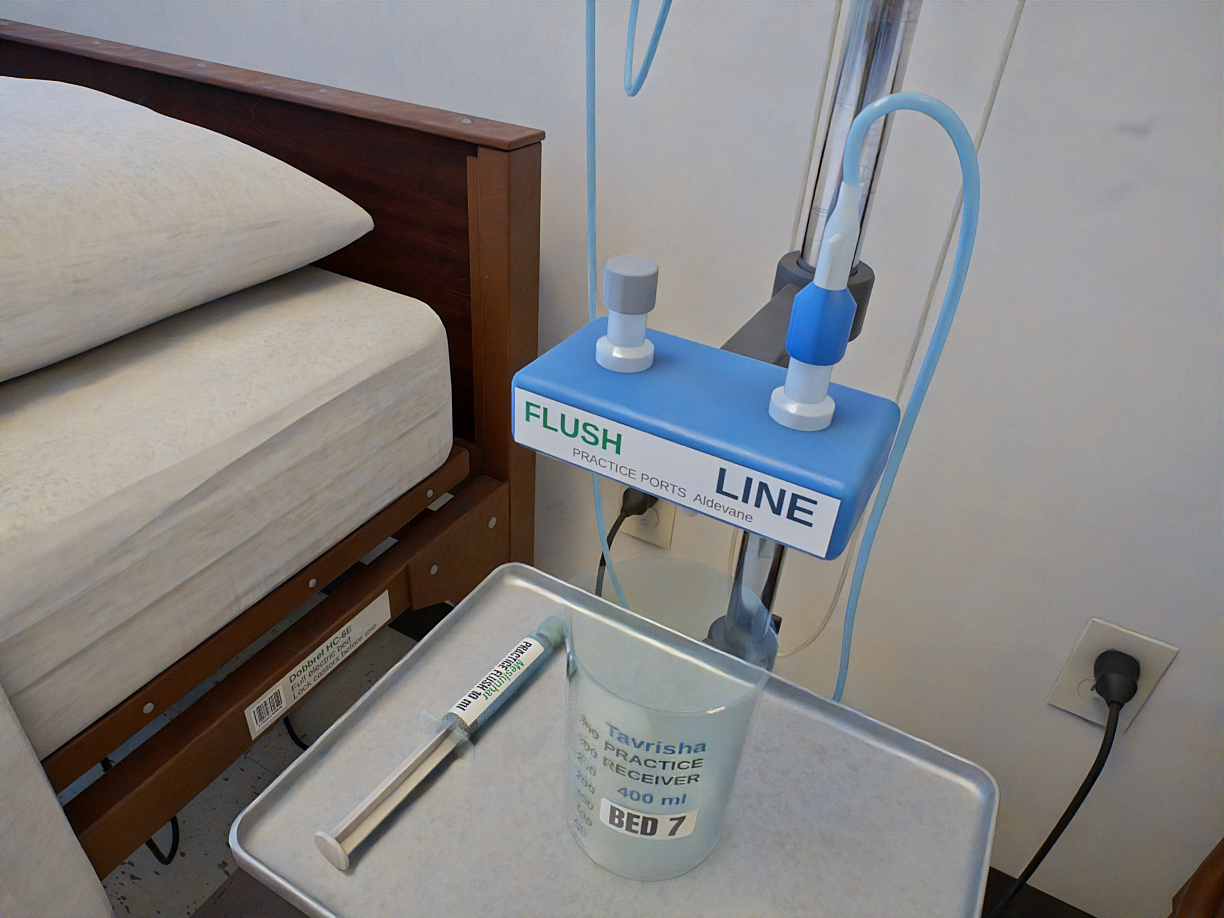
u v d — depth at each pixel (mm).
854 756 410
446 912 333
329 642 650
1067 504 685
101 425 499
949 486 729
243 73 781
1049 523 700
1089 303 607
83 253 518
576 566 1021
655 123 704
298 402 559
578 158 755
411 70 799
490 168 658
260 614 592
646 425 237
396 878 343
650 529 923
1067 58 545
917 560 780
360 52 818
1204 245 556
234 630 574
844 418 244
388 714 411
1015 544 724
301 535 595
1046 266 609
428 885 341
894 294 673
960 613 784
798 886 352
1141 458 639
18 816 429
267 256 634
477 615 471
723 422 237
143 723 528
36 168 538
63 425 496
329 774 381
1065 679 757
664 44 669
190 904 918
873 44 293
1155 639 699
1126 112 543
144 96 828
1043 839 864
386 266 775
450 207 705
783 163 667
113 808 511
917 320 674
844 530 222
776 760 404
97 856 510
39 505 436
